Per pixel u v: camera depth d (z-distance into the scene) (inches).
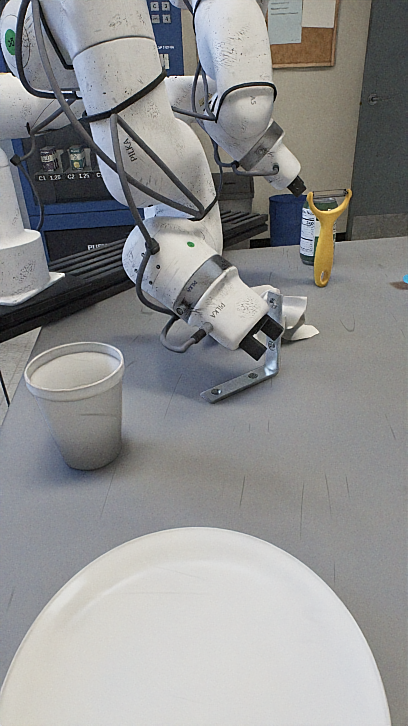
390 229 135.46
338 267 34.32
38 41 14.67
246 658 10.29
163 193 17.38
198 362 22.60
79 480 15.76
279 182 26.74
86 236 98.16
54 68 17.40
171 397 19.99
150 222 17.95
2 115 23.39
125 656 10.43
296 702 9.49
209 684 9.86
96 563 11.98
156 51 16.22
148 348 24.10
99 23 14.88
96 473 16.03
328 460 16.14
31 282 26.28
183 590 11.73
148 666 10.22
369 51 112.86
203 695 9.68
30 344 90.09
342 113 123.84
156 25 81.74
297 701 9.50
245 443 17.12
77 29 15.15
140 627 10.99
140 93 15.61
